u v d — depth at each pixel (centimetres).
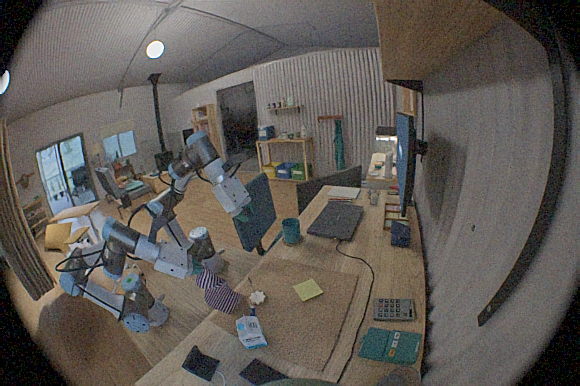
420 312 41.1
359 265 67.9
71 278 21.1
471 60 26.2
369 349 33.0
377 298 50.4
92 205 116.4
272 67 348.4
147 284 66.2
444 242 50.4
